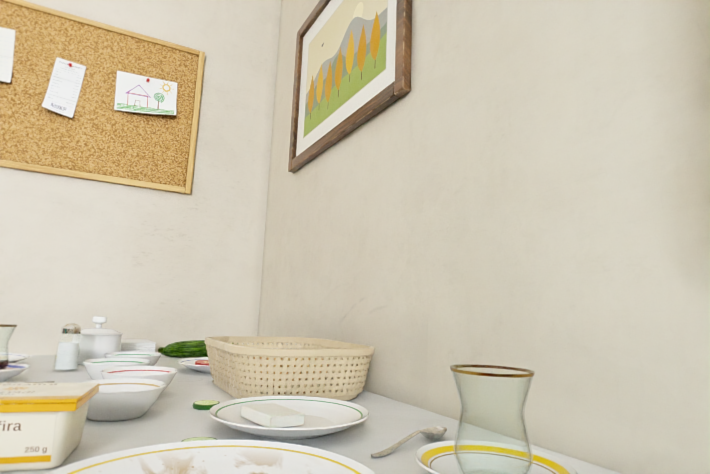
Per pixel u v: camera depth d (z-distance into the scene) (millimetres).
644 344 407
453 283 640
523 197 547
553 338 489
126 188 1294
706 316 368
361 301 863
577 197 483
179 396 657
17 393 364
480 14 655
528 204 539
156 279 1298
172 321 1303
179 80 1392
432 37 755
